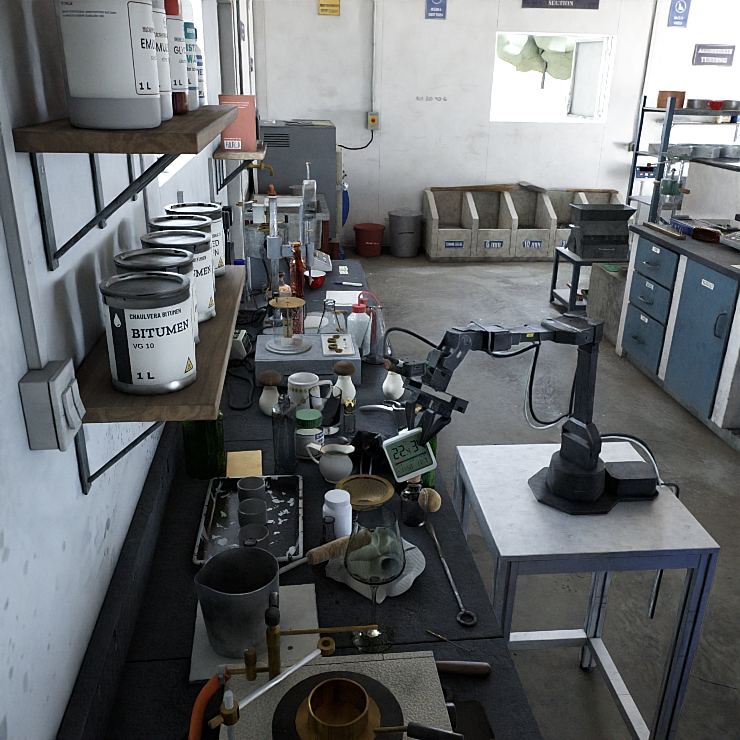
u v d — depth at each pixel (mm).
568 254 5587
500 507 1669
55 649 886
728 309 3582
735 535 2950
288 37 6723
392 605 1244
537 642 2186
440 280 6511
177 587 1274
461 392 4217
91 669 980
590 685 2202
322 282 3050
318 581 1298
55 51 939
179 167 2015
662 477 3367
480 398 4145
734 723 2085
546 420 3899
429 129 7184
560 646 2200
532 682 2208
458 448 1929
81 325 1026
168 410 894
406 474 1394
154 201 1560
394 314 5558
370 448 1656
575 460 1695
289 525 1454
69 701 930
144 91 793
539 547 1531
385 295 6029
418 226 7239
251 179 5767
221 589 1178
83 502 1017
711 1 7031
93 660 995
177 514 1483
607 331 5120
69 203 984
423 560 1311
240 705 698
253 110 2863
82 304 1034
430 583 1300
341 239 7502
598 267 5246
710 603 2561
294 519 1473
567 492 1682
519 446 1947
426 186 7395
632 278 4582
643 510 1672
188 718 1018
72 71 769
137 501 1362
